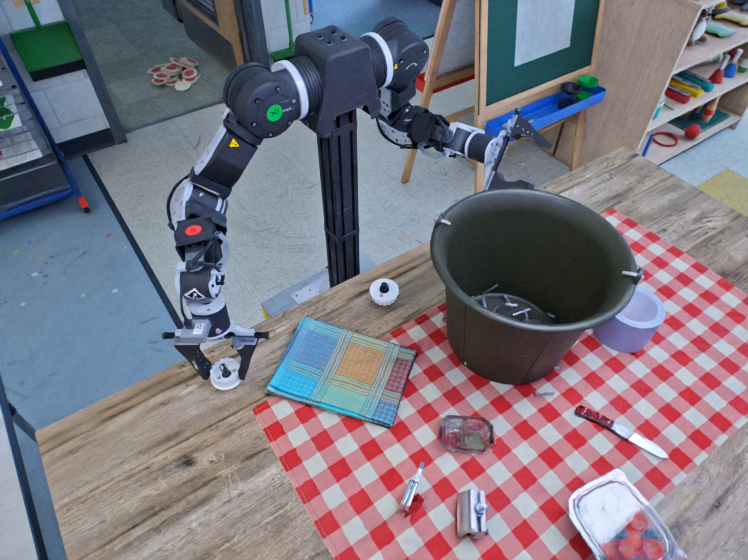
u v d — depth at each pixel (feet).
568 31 6.640
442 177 8.809
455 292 2.523
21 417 4.657
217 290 2.663
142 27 12.737
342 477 2.695
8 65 7.550
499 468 2.733
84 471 2.709
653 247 3.852
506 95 6.548
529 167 9.016
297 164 9.026
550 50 6.616
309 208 8.248
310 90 2.962
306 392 2.972
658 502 2.622
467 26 6.662
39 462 5.479
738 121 9.715
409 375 3.106
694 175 8.897
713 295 3.543
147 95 10.558
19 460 3.185
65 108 8.556
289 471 2.714
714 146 9.484
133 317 6.771
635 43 7.158
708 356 3.211
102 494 2.632
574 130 8.608
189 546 2.473
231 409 2.952
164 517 2.560
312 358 3.129
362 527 2.533
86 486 2.658
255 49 9.932
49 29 7.680
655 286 3.594
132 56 11.702
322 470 2.719
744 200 8.458
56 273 7.278
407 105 3.971
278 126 2.981
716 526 2.550
